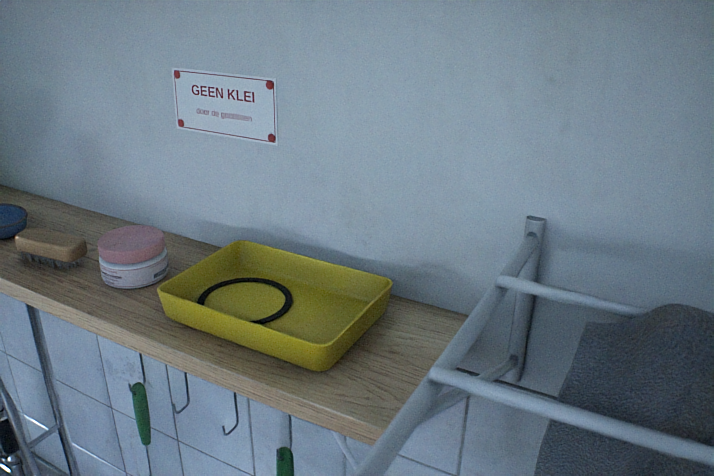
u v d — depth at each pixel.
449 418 0.715
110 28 0.759
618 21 0.489
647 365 0.433
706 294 0.531
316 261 0.689
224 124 0.724
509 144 0.572
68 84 0.834
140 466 1.098
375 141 0.639
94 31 0.775
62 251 0.712
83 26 0.781
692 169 0.502
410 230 0.656
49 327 1.077
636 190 0.531
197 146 0.758
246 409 0.886
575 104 0.531
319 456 0.848
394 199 0.652
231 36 0.677
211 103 0.723
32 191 0.964
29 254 0.745
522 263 0.536
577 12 0.502
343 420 0.515
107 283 0.698
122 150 0.826
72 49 0.806
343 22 0.608
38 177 0.943
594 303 0.455
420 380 0.556
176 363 0.598
